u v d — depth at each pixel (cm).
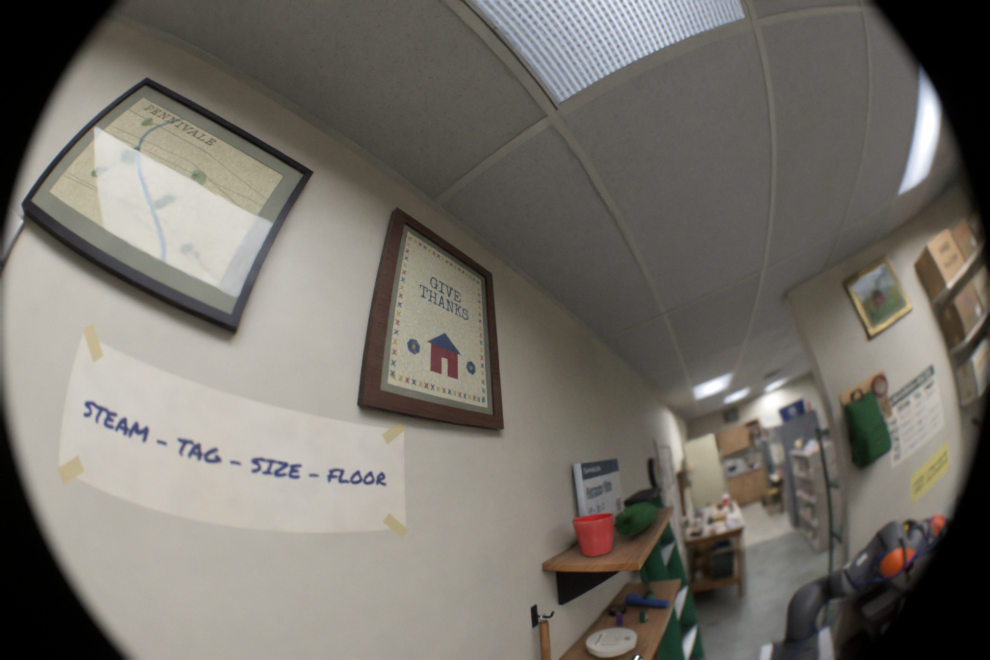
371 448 39.3
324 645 18.3
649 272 109.6
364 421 40.4
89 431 8.4
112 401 12.5
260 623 14.6
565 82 48.7
